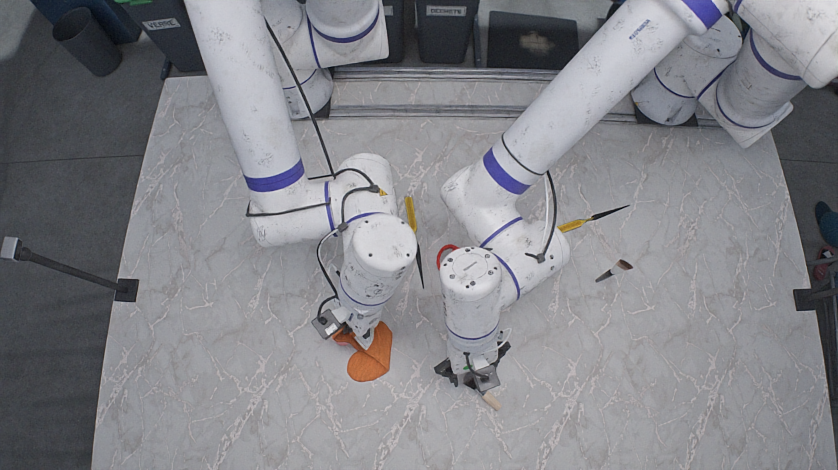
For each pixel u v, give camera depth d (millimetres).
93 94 2250
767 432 946
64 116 2209
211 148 1202
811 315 1035
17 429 1684
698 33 539
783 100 676
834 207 2002
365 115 1205
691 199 1143
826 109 2200
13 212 2026
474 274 685
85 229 1991
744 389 982
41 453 1655
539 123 673
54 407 1722
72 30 2115
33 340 1816
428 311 1056
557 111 651
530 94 1249
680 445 946
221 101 598
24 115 2223
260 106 604
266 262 1096
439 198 1148
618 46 575
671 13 525
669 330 1033
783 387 979
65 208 2029
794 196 2022
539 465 942
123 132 2163
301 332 1041
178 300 1066
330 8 811
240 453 952
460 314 714
